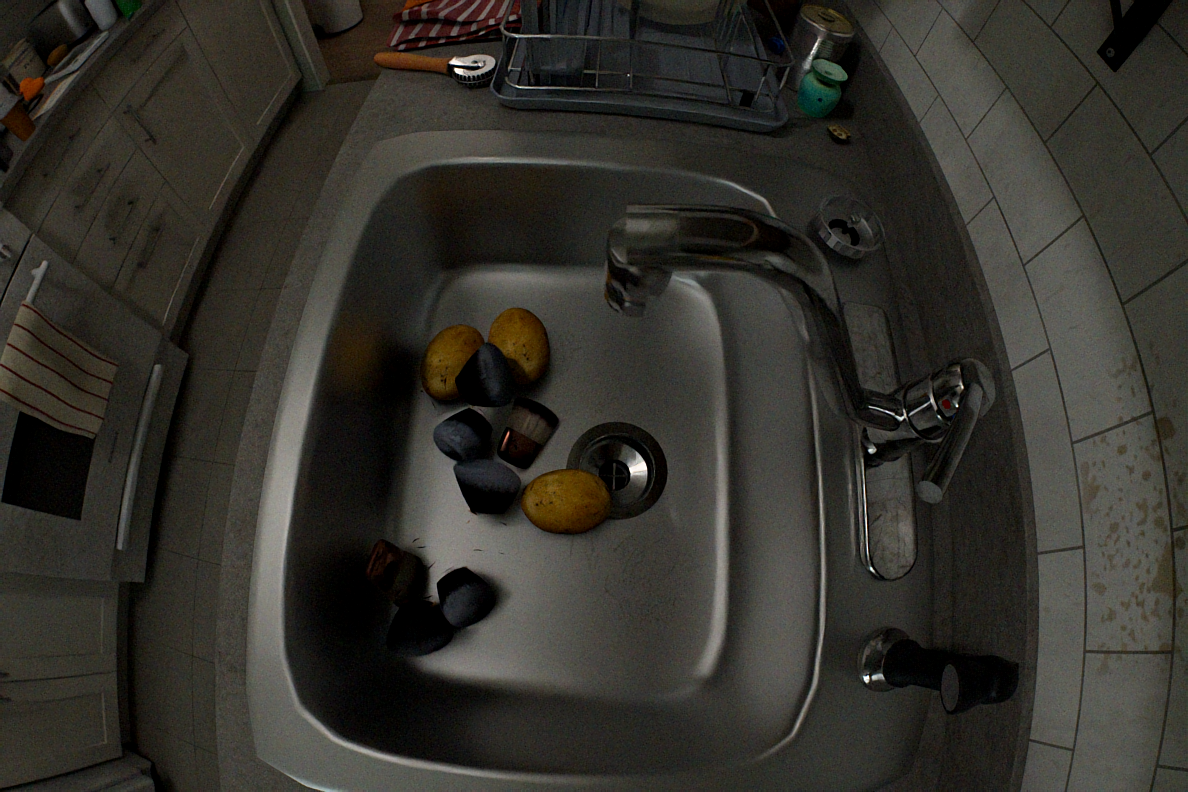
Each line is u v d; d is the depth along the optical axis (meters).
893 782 0.283
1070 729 0.183
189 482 1.194
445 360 0.516
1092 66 0.173
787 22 0.572
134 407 1.017
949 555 0.349
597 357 0.592
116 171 0.855
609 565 0.515
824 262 0.163
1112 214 0.194
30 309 0.584
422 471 0.533
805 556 0.366
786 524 0.407
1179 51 0.094
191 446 1.230
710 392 0.580
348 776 0.270
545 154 0.457
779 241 0.151
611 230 0.165
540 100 0.464
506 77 0.465
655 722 0.398
